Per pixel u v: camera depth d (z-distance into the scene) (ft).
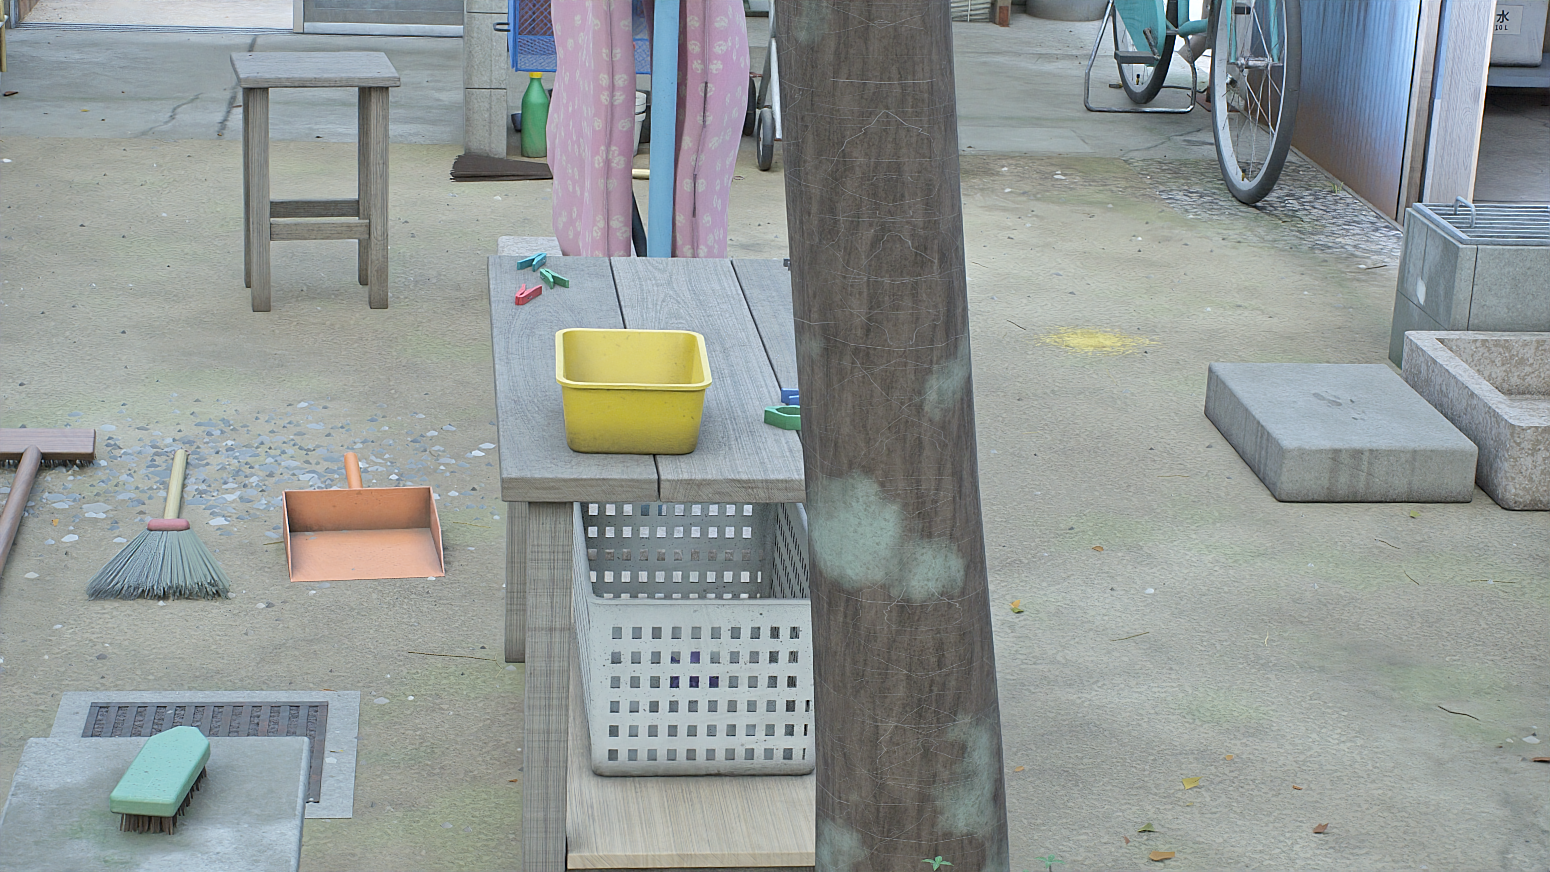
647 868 9.873
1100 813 11.206
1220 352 17.758
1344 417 15.404
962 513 7.943
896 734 8.054
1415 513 14.904
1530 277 16.670
